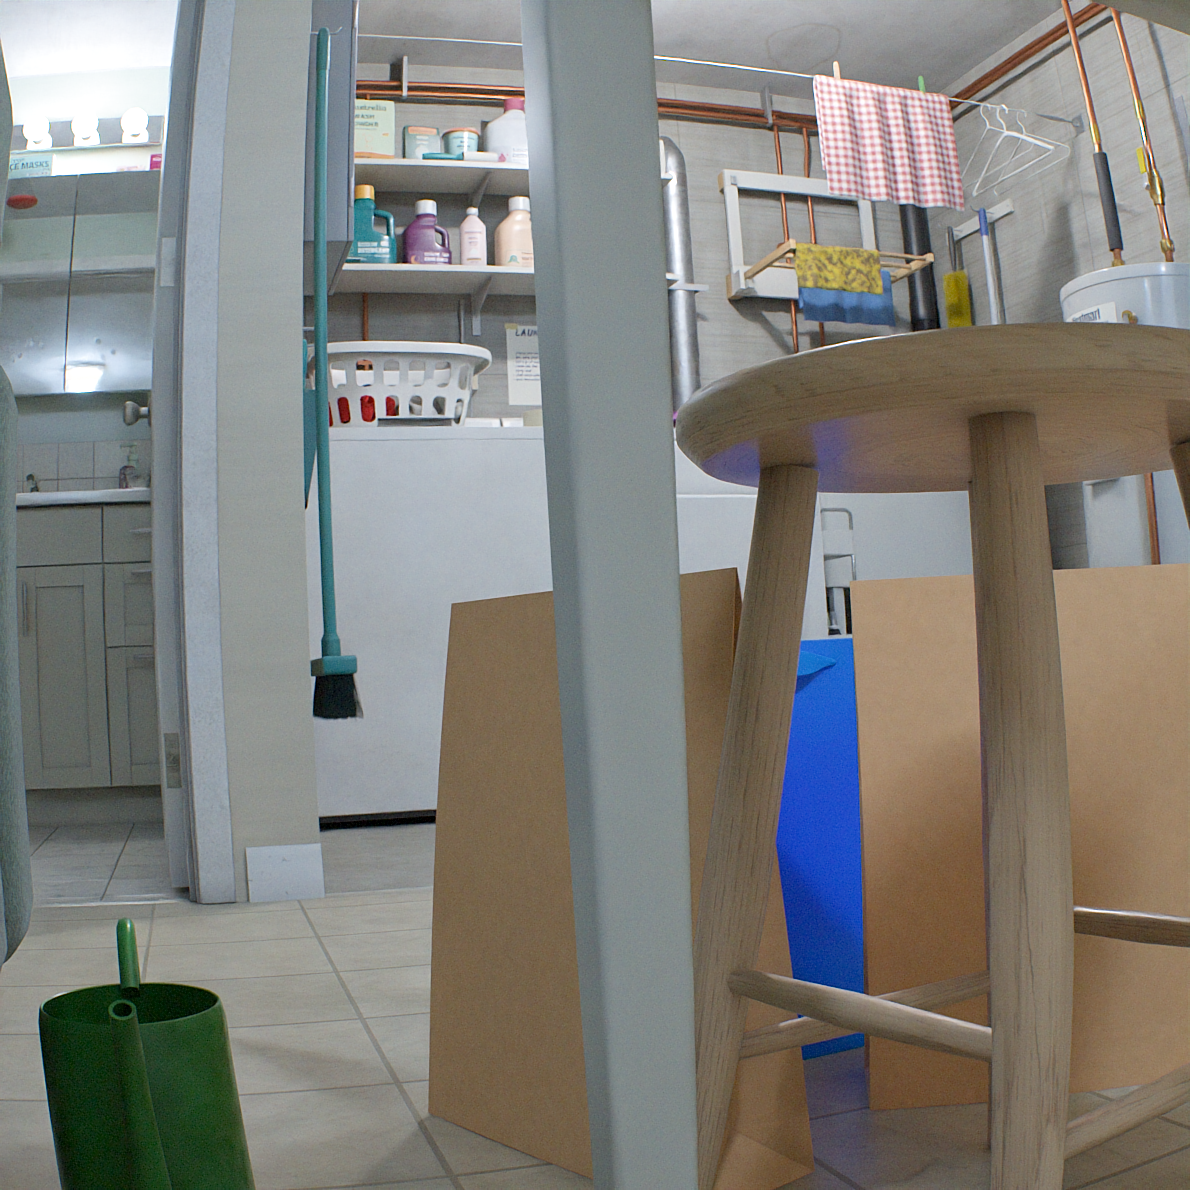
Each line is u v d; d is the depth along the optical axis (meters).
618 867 0.430
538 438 3.146
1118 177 3.414
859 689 0.963
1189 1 0.555
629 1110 0.427
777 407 0.546
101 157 3.628
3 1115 0.901
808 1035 0.693
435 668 3.041
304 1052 1.136
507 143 3.814
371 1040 1.178
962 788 0.940
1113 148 3.415
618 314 0.438
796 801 1.079
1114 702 0.932
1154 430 0.576
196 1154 0.637
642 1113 0.428
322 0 2.371
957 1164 0.783
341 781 2.960
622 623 0.434
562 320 0.436
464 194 3.969
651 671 0.436
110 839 2.855
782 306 4.274
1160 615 0.937
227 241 2.035
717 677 0.783
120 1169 0.617
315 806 2.033
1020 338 0.487
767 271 4.196
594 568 0.432
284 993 1.371
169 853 2.062
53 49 3.416
